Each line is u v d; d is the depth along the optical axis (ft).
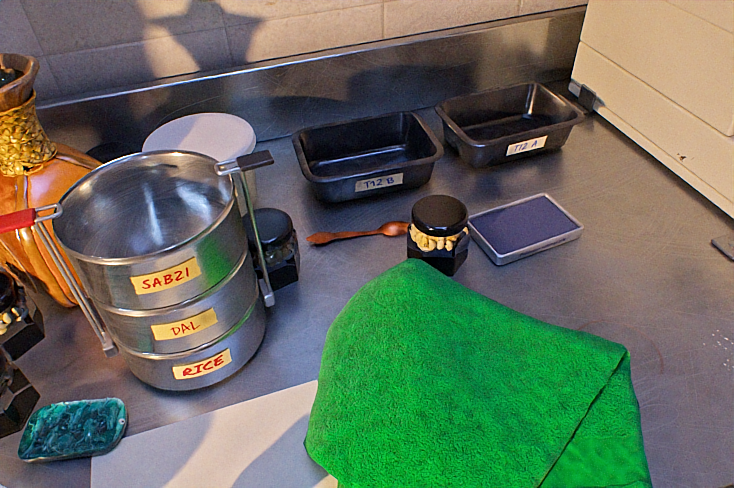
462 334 1.444
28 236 1.520
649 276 1.769
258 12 2.185
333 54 2.272
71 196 1.348
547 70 2.665
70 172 1.598
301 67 2.255
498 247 1.832
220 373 1.492
